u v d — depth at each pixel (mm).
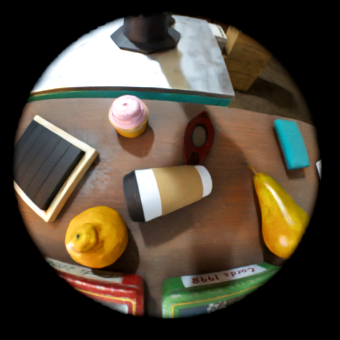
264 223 177
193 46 363
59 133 201
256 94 1398
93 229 116
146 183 145
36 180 166
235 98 1334
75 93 301
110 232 130
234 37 898
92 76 291
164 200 145
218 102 342
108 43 337
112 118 192
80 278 125
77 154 183
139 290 126
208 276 163
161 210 150
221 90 314
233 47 953
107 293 117
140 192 139
